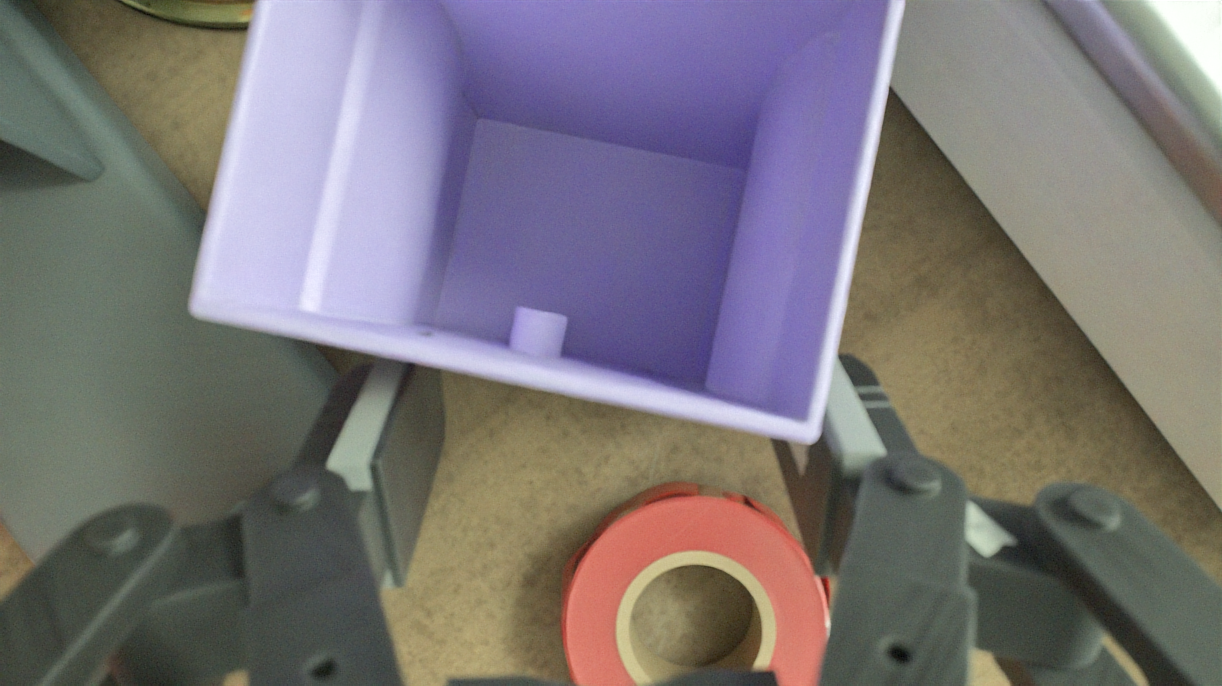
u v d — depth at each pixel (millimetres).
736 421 97
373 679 65
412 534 115
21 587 80
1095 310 176
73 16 213
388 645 68
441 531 208
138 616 82
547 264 205
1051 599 88
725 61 144
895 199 207
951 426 205
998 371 205
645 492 203
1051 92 140
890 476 94
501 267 206
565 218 205
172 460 185
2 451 186
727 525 188
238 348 186
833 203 106
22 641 74
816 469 108
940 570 81
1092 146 140
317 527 87
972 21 146
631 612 206
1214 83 105
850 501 98
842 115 111
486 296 205
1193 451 179
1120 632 77
